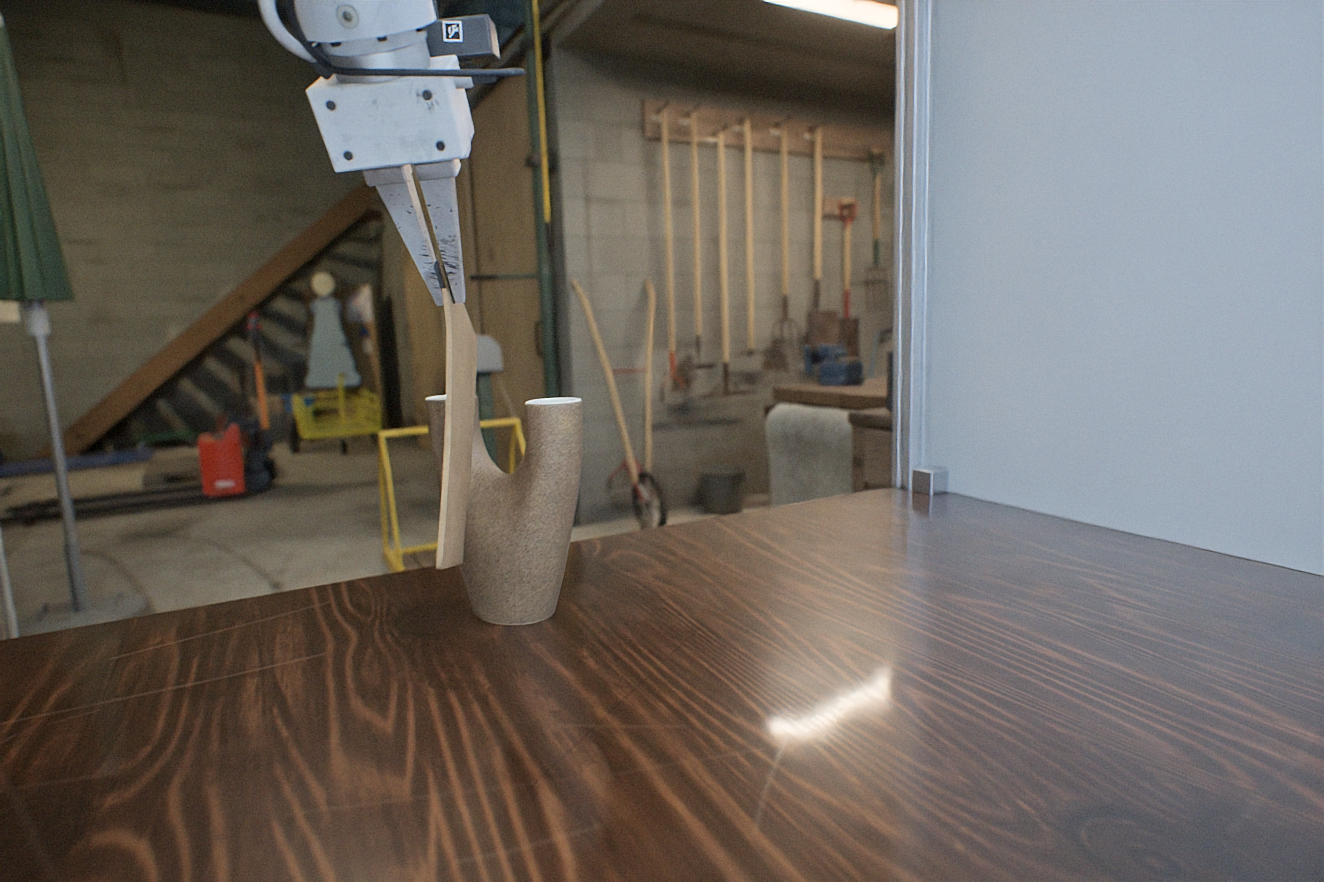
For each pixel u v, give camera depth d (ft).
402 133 1.530
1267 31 2.356
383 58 1.440
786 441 7.738
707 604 2.321
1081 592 2.305
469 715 1.700
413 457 22.223
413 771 1.490
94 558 12.820
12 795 1.459
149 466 19.456
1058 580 2.415
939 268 3.602
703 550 2.879
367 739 1.615
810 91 15.182
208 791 1.448
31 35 24.013
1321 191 2.275
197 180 26.639
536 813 1.346
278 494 17.594
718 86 14.104
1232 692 1.676
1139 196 2.748
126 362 26.190
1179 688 1.702
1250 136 2.423
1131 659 1.852
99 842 1.311
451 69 1.451
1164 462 2.762
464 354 1.996
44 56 24.229
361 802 1.396
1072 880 1.140
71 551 9.565
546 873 1.196
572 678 1.862
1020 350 3.252
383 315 29.351
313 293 26.956
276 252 28.110
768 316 15.275
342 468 20.794
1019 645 1.953
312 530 14.155
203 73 26.384
